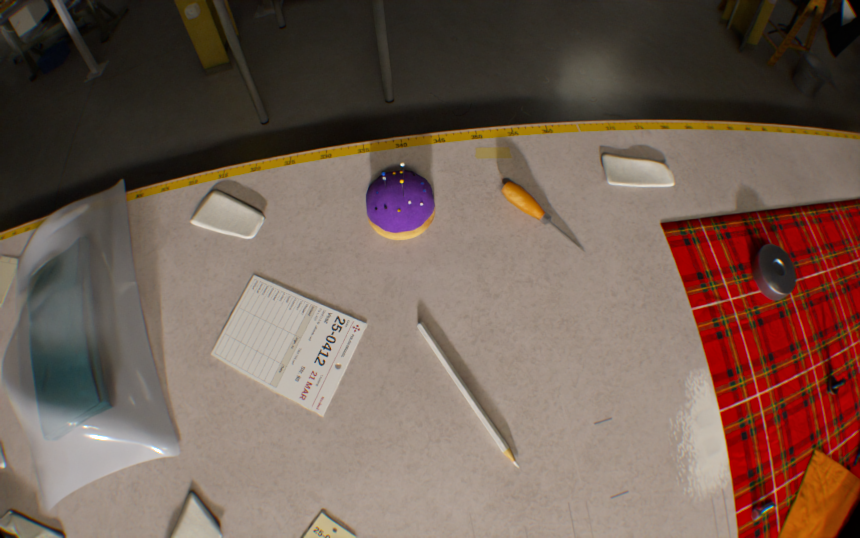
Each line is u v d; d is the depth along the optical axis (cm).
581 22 218.7
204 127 189.3
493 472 38.0
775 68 209.9
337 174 54.9
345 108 187.4
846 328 40.2
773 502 31.4
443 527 35.7
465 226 50.5
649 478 36.1
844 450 32.4
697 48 212.0
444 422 40.5
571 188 52.5
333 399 42.0
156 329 45.9
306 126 183.5
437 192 52.9
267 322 45.8
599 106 183.7
